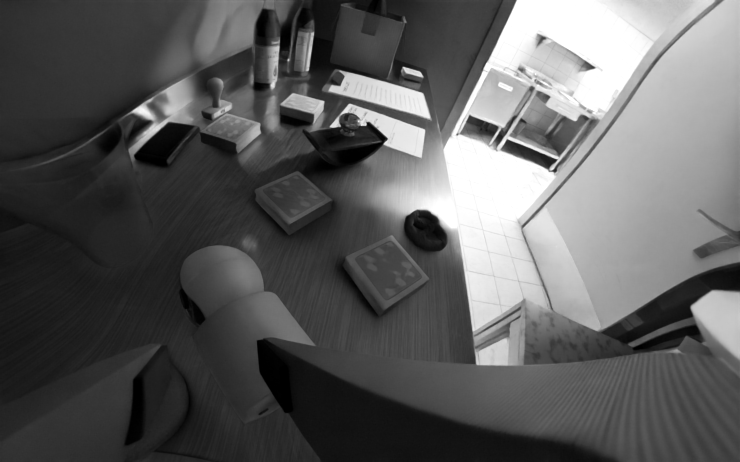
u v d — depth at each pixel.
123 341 0.171
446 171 0.542
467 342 0.285
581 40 2.388
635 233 1.032
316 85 0.679
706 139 0.743
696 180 0.757
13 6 0.193
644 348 1.273
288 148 0.446
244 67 0.637
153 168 0.324
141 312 0.198
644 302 0.884
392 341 0.264
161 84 0.392
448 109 1.349
